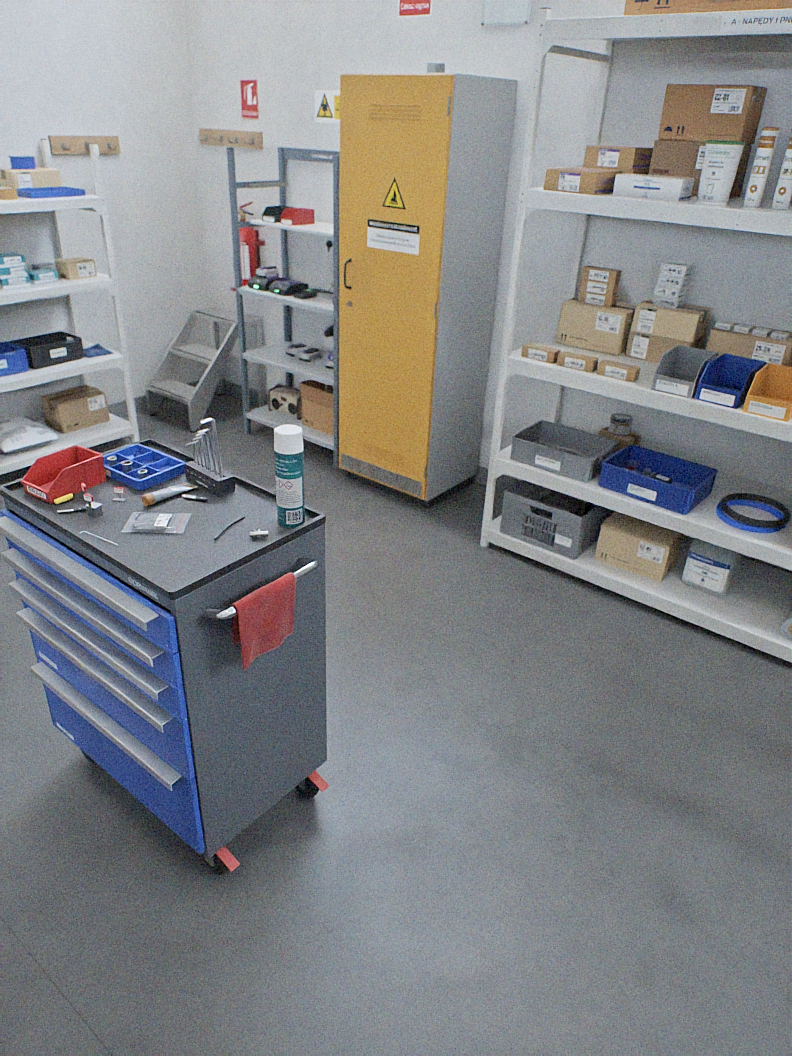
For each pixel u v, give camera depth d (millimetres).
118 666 1657
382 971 1778
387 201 3291
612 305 3178
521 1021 1690
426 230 3220
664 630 3024
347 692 2632
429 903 1936
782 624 2824
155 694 1585
